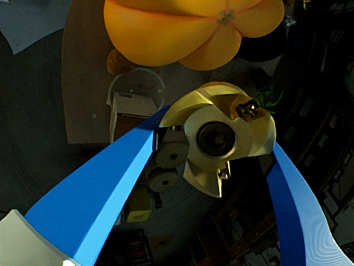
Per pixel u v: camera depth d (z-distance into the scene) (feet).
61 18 2.029
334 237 3.939
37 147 3.363
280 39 0.924
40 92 2.727
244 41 1.155
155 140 0.229
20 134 2.950
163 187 4.094
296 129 5.658
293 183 0.168
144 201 4.530
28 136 3.096
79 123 1.111
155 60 0.581
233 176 5.245
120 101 0.969
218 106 0.233
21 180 3.603
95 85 1.003
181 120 0.230
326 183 4.251
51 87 2.789
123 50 0.557
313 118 5.225
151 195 5.507
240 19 0.469
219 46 0.580
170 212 7.655
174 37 0.485
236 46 0.610
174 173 3.899
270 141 0.198
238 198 7.883
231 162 5.414
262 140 0.205
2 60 1.775
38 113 2.946
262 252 7.797
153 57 0.560
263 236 6.115
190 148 0.250
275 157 0.212
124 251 7.146
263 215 8.138
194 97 0.210
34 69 2.387
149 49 0.520
